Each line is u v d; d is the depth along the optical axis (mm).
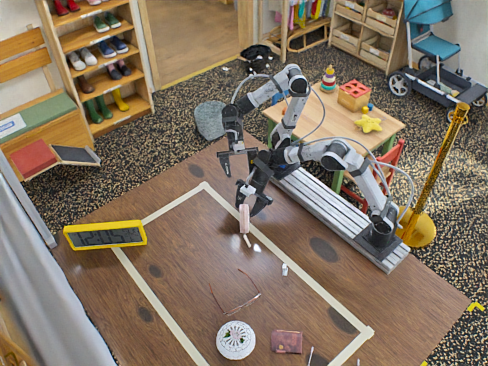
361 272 1349
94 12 2616
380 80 3787
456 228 2561
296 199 1565
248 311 1261
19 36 2590
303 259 1391
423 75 3542
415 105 3504
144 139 3231
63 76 2906
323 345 1179
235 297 1296
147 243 1447
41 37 2697
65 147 2807
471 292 2237
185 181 1659
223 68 3934
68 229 1349
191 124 3352
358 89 2586
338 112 2618
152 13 4951
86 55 2873
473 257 2402
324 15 4318
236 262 1388
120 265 1384
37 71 2875
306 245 1431
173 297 1298
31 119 2724
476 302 2189
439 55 3146
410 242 2442
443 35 3526
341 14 3904
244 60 3653
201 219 1520
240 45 4243
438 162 2095
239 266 1376
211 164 1726
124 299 1293
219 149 1791
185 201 1584
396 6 3738
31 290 278
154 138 3237
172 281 1339
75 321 256
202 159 1748
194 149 3135
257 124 3336
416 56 3871
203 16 4838
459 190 2793
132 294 1306
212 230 1484
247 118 3394
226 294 1304
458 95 3284
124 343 1190
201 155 1766
